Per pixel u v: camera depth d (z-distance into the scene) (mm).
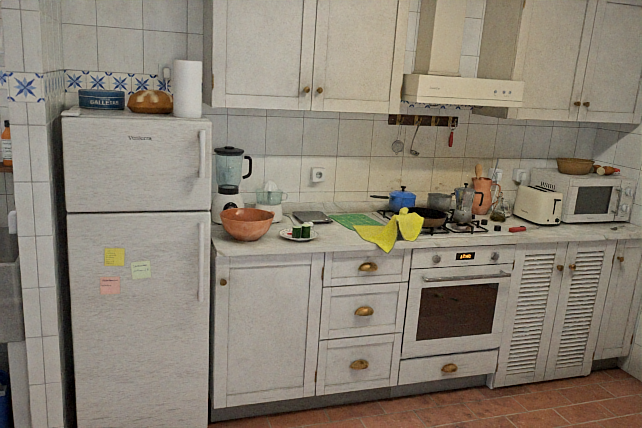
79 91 2402
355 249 2602
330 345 2725
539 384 3231
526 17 2872
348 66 2655
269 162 2992
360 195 3208
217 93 2493
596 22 3010
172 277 2334
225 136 2884
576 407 3022
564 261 3050
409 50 3075
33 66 1921
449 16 2910
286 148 3001
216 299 2480
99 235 2199
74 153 2095
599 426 2866
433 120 3203
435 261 2753
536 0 2874
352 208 3190
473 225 3050
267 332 2609
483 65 3174
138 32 2633
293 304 2614
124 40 2623
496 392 3119
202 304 2406
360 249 2610
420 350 2892
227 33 2448
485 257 2868
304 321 2655
